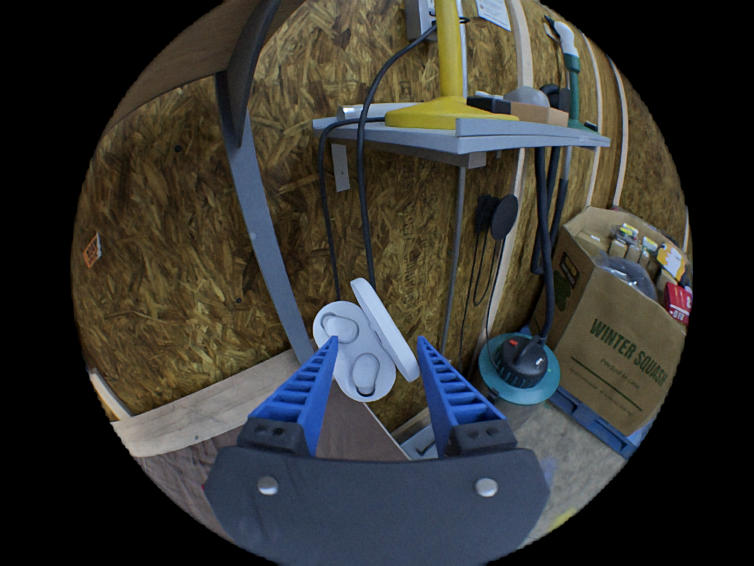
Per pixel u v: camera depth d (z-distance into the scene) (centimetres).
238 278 38.3
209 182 29.6
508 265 91.4
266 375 40.7
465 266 76.2
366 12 28.1
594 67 85.9
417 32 31.8
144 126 19.9
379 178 45.5
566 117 24.9
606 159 152.0
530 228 95.0
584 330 87.3
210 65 14.2
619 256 102.1
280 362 43.0
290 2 7.5
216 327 39.1
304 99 31.7
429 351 14.5
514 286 111.0
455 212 59.8
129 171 21.2
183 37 5.6
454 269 68.1
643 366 61.9
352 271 51.7
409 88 39.8
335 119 32.5
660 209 150.3
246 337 43.6
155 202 25.7
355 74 33.7
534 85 59.0
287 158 34.7
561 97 51.7
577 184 115.8
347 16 27.3
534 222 95.3
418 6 28.1
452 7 15.9
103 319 24.3
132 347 29.6
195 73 14.4
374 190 46.1
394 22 31.4
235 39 10.6
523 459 5.5
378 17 29.6
